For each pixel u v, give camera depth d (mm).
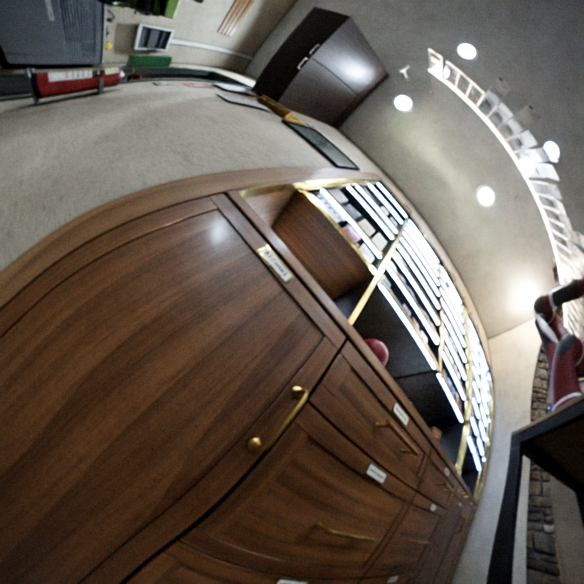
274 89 937
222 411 204
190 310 234
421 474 315
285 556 116
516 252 1258
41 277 109
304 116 1263
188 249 265
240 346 252
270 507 165
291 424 237
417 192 1735
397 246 890
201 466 158
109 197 222
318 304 357
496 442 837
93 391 126
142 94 370
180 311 226
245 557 95
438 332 782
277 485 187
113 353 159
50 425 64
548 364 298
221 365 228
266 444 181
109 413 128
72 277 148
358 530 183
